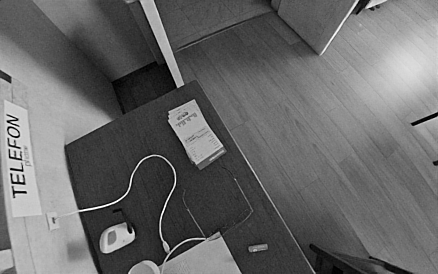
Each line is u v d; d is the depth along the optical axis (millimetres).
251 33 1709
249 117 1401
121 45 1255
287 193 1198
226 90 1491
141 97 1494
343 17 1205
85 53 1157
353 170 1233
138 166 535
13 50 519
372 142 1299
